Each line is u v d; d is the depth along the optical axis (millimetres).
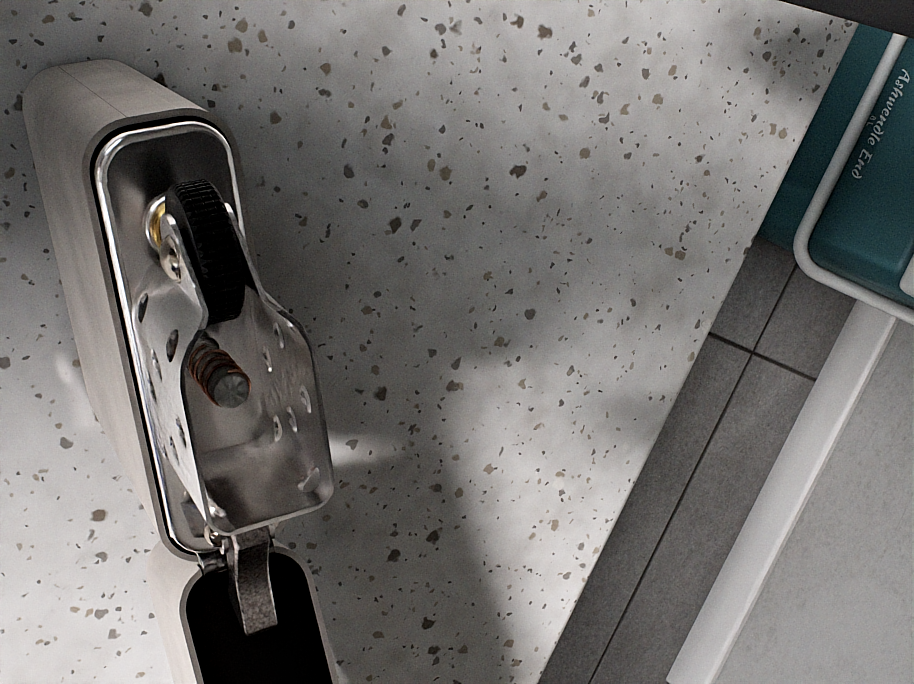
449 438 160
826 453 1398
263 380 104
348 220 143
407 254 148
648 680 1476
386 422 155
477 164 148
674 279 168
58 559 141
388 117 141
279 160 137
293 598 121
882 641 1276
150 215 95
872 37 1221
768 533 1427
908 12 81
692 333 172
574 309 162
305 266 143
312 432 94
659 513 1394
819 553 1373
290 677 133
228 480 98
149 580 125
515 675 179
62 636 144
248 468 100
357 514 157
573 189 156
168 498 105
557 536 173
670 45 155
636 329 168
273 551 111
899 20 82
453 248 151
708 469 1406
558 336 162
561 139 152
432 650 170
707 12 156
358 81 138
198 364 98
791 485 1420
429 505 162
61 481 138
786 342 1395
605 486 174
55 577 141
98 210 96
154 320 92
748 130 165
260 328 101
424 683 171
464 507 164
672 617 1459
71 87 110
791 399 1428
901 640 1258
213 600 131
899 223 1120
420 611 167
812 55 166
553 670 1401
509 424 163
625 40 152
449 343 155
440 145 145
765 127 166
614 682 1451
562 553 175
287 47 133
